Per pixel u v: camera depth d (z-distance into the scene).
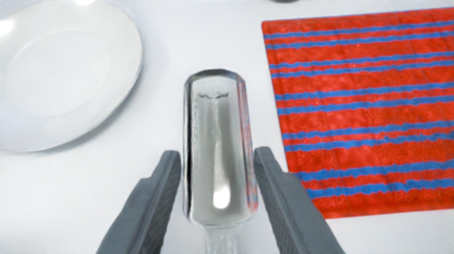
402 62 0.242
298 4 0.283
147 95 0.240
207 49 0.261
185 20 0.279
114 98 0.222
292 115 0.222
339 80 0.236
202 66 0.252
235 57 0.255
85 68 0.250
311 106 0.226
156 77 0.249
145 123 0.228
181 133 0.223
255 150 0.163
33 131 0.215
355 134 0.213
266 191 0.125
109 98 0.224
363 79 0.235
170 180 0.133
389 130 0.214
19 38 0.262
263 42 0.262
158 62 0.256
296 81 0.237
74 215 0.197
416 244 0.181
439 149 0.206
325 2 0.283
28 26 0.266
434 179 0.196
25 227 0.195
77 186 0.207
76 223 0.195
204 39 0.267
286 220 0.091
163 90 0.242
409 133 0.212
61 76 0.247
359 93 0.229
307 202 0.101
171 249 0.185
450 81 0.231
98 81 0.243
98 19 0.267
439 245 0.181
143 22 0.280
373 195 0.192
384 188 0.194
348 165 0.203
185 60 0.256
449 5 0.275
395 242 0.182
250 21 0.275
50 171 0.213
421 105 0.222
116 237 0.084
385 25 0.261
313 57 0.248
